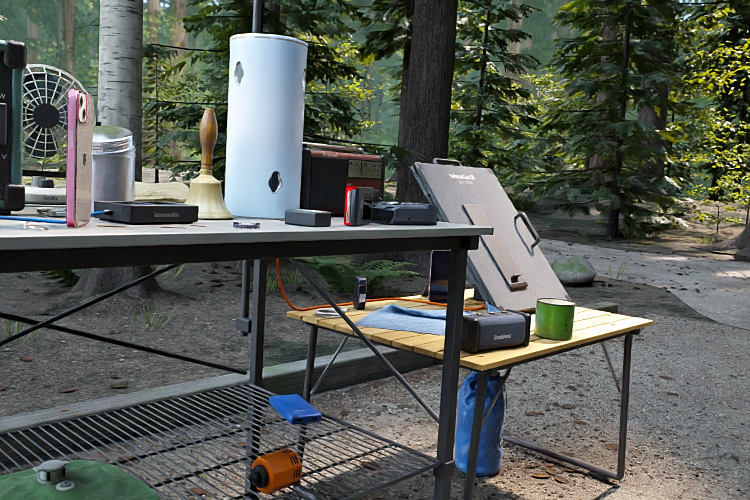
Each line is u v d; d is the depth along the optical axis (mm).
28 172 1162
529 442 2198
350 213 1030
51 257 716
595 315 1892
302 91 1108
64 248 725
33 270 705
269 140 1074
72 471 1103
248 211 1083
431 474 1905
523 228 2076
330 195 1232
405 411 2424
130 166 961
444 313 1703
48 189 1119
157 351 1477
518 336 1452
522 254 1980
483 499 1782
